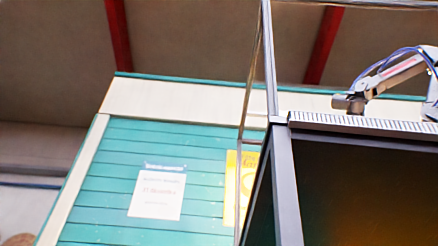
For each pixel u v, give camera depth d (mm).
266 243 1532
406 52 1346
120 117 2669
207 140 2553
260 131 2646
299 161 1146
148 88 2878
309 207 1320
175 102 2774
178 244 1982
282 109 2779
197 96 2840
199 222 2083
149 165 2361
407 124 1016
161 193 2210
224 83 2932
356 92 1351
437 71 1251
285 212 830
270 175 1128
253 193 1287
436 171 1127
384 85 1343
